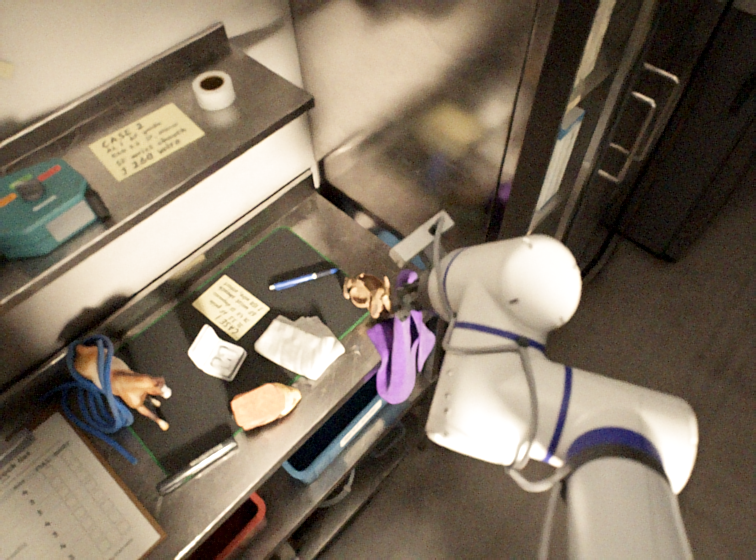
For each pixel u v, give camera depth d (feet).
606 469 1.500
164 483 2.830
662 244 6.995
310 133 3.732
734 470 5.752
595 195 4.133
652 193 6.636
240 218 3.695
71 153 2.378
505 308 1.831
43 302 2.914
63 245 2.093
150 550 2.714
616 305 6.907
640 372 6.396
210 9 2.669
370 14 2.582
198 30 2.685
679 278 7.102
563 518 5.544
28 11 2.112
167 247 3.351
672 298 6.939
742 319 6.741
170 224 3.263
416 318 2.995
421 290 2.438
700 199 6.238
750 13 4.790
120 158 2.341
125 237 3.071
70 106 2.402
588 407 1.753
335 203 4.089
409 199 3.331
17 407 3.098
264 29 2.969
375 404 4.007
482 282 1.919
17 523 2.803
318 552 4.993
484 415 1.793
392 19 2.500
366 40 2.716
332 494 5.240
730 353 6.494
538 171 2.792
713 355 6.486
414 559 5.380
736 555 5.311
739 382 6.289
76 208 2.050
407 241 2.316
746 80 5.046
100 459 2.974
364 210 3.831
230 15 2.768
